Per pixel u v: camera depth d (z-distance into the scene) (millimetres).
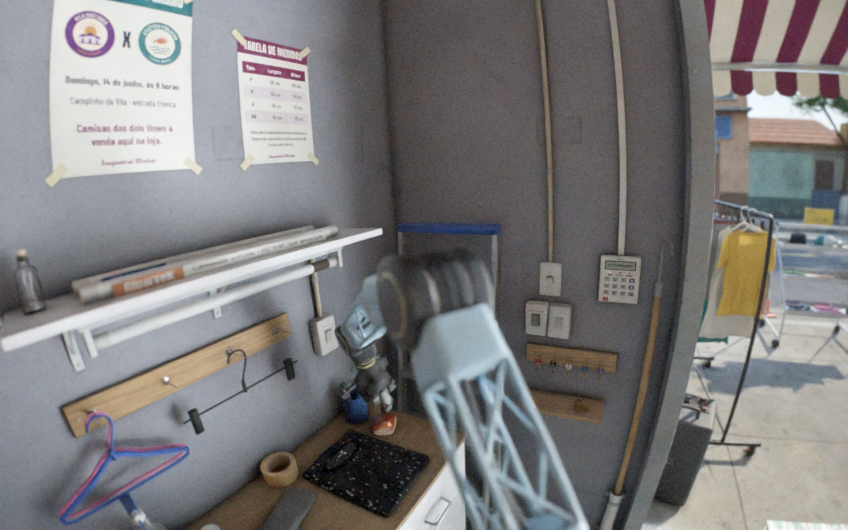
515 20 1011
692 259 831
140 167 598
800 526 639
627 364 1064
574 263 1097
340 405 1167
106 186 543
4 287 387
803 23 1172
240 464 813
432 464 904
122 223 576
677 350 891
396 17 1215
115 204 561
